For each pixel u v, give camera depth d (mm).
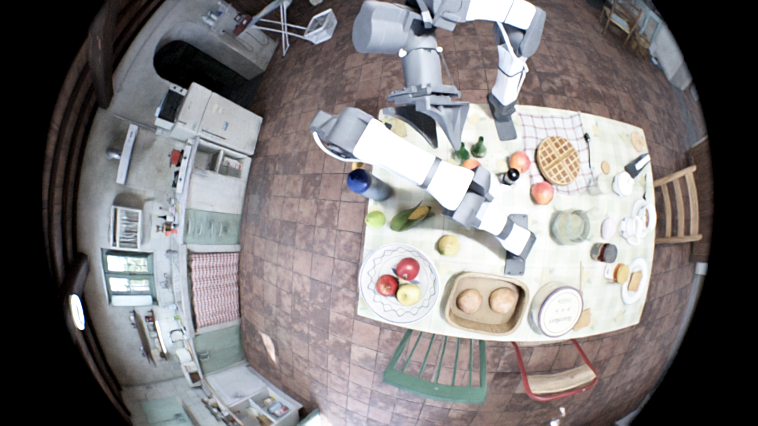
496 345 1060
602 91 881
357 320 1506
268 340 1891
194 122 1519
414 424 1105
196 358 1294
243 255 2231
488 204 349
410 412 1156
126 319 765
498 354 1035
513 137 578
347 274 1603
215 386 1255
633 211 325
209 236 1835
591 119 450
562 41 1056
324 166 1862
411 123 304
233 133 2031
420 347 1274
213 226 1891
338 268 1644
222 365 1633
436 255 640
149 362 765
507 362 987
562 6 992
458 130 291
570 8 938
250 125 2250
